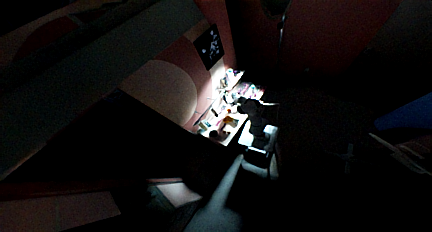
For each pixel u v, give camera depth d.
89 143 3.279
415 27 1.104
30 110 0.274
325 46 1.888
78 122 3.138
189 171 2.305
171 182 1.735
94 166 2.442
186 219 1.671
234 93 1.360
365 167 1.522
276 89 2.753
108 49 0.336
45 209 0.664
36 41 0.498
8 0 1.665
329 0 1.457
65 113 0.304
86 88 0.320
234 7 2.002
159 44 0.404
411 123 1.350
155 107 1.043
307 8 1.607
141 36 0.374
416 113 1.277
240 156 2.141
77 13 0.480
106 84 0.341
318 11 1.584
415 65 1.262
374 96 1.734
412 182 1.235
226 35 1.350
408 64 1.292
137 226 1.257
